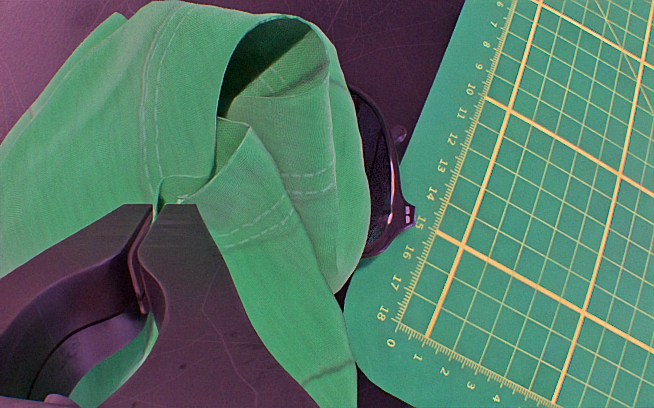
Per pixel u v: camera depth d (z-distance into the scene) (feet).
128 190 0.367
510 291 0.441
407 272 0.453
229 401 0.178
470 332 0.434
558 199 0.461
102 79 0.381
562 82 0.495
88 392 0.393
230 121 0.356
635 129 0.475
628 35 0.506
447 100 0.497
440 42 0.525
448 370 0.427
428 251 0.457
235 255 0.390
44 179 0.375
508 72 0.501
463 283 0.447
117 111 0.371
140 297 0.308
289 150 0.357
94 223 0.316
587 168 0.467
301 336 0.378
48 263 0.267
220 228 0.385
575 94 0.490
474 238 0.457
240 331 0.217
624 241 0.444
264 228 0.382
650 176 0.459
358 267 0.458
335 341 0.378
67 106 0.383
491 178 0.472
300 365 0.370
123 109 0.369
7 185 0.386
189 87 0.340
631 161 0.465
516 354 0.425
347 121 0.411
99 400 0.389
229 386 0.185
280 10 0.549
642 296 0.427
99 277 0.272
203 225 0.314
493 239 0.456
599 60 0.499
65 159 0.375
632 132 0.474
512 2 0.525
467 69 0.505
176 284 0.251
